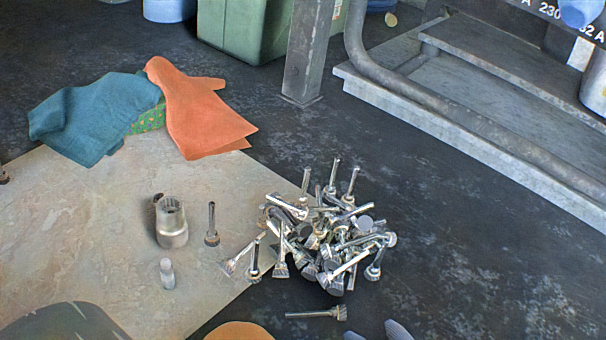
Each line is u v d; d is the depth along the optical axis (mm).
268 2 624
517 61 612
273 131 564
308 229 406
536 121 590
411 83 562
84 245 380
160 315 339
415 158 559
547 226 485
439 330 361
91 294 341
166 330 329
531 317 376
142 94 550
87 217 407
